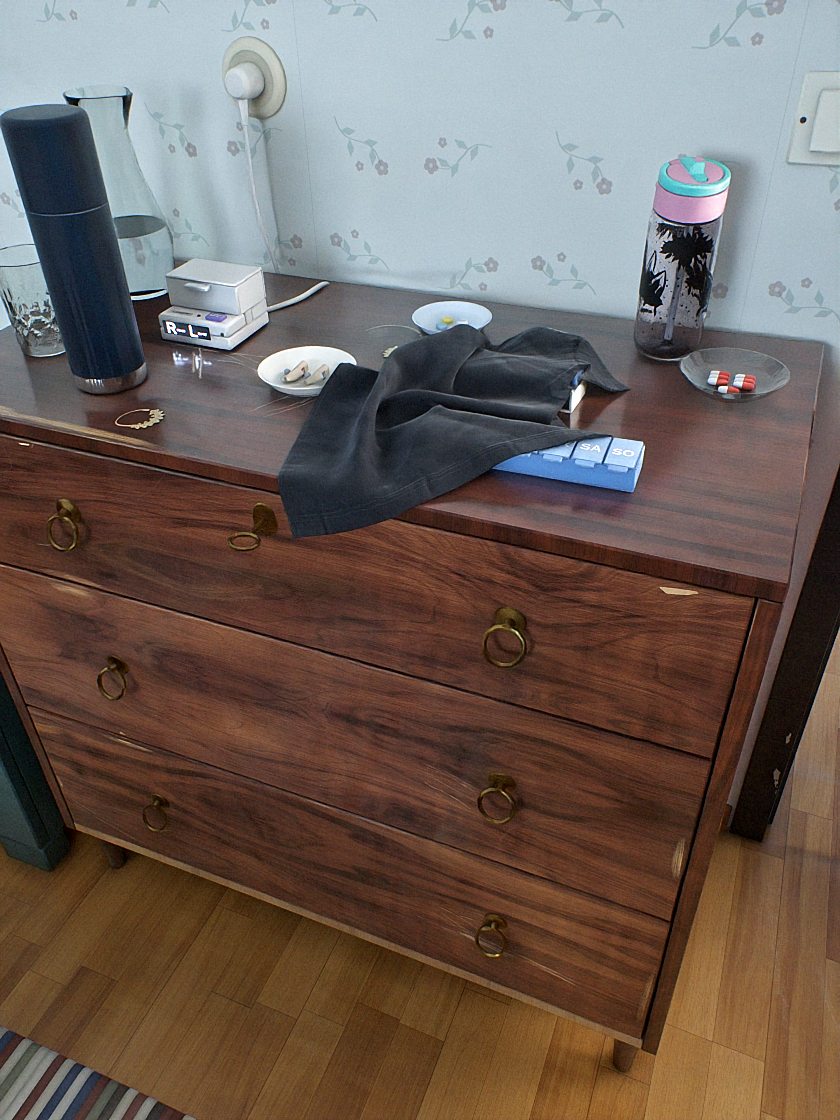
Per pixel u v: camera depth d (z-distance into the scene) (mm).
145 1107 1156
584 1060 1193
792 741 1306
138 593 952
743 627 680
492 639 790
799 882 1393
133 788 1208
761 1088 1164
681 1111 1144
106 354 881
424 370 886
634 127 935
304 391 875
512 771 883
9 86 1196
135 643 1008
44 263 833
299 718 970
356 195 1094
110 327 869
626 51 899
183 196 1189
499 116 979
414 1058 1199
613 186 975
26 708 1195
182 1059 1206
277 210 1147
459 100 986
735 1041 1210
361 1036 1223
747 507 724
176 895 1397
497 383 865
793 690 1253
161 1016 1252
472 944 1100
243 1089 1175
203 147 1137
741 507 724
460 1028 1228
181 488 833
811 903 1365
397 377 873
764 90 874
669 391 887
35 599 1035
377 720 920
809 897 1373
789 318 984
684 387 893
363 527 751
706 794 799
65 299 846
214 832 1192
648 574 690
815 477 1075
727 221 952
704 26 864
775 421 834
